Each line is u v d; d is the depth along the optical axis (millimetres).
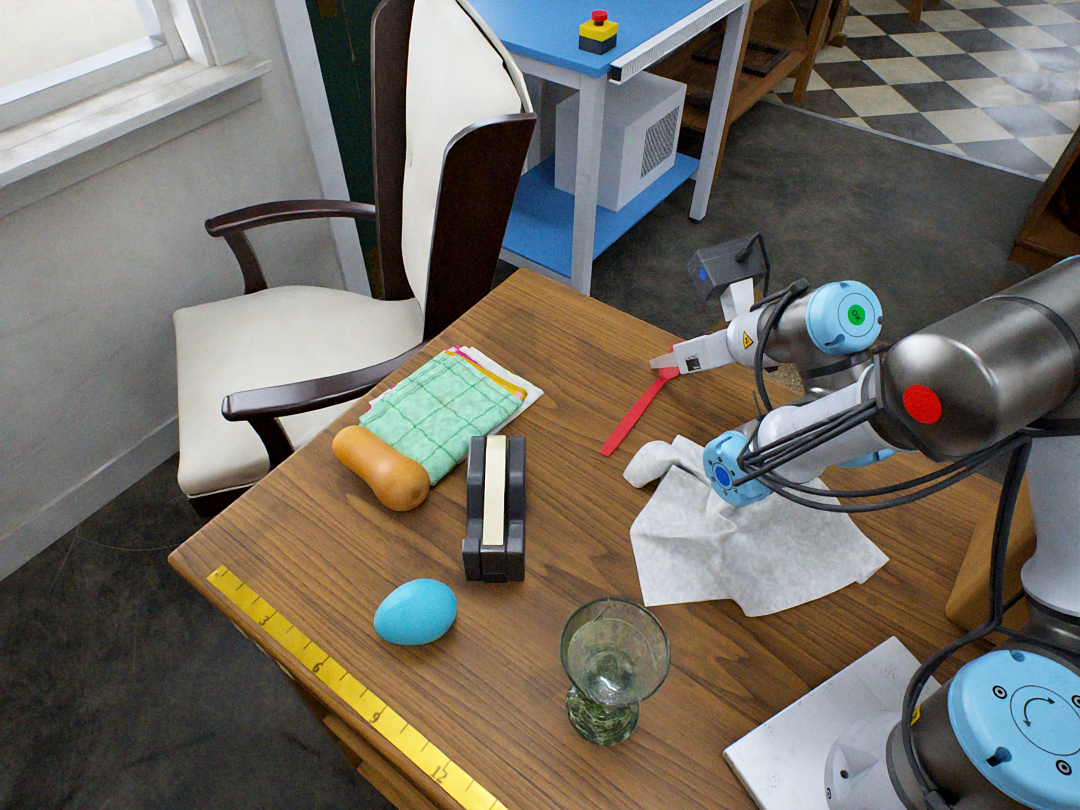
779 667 648
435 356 926
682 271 2530
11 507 1669
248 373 1451
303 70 1755
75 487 1773
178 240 1707
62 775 1429
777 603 688
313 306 1598
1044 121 3274
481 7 1891
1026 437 431
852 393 463
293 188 1916
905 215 2762
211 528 751
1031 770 390
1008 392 360
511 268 2546
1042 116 3308
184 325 1602
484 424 806
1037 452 446
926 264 2551
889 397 413
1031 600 483
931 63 3709
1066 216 2529
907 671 632
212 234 1554
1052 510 451
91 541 1794
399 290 1747
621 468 802
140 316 1717
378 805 1390
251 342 1511
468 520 719
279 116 1779
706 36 3414
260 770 1434
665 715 620
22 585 1713
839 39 3826
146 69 1550
